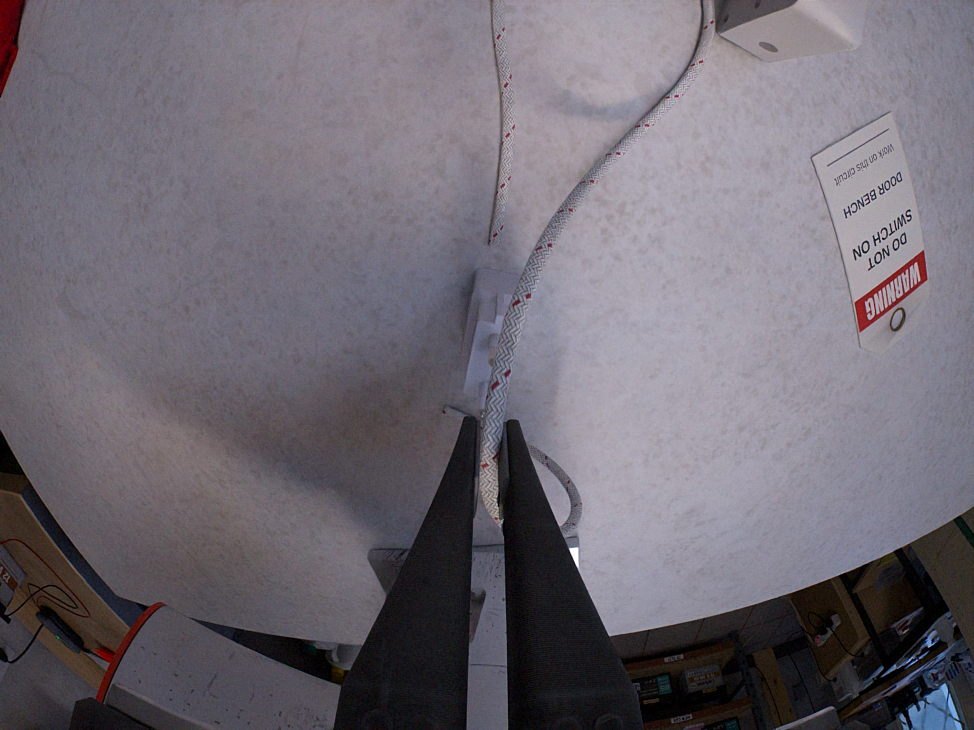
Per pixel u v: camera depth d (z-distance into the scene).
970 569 0.638
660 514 0.260
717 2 0.130
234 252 0.190
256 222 0.183
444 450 0.239
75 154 0.158
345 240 0.188
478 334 0.151
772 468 0.243
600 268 0.190
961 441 0.237
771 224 0.175
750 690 1.603
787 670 1.948
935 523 0.290
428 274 0.194
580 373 0.215
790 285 0.188
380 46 0.148
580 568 0.286
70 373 0.228
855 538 0.285
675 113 0.157
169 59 0.142
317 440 0.240
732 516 0.262
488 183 0.175
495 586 0.244
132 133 0.158
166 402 0.233
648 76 0.150
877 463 0.244
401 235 0.186
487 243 0.187
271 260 0.192
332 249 0.189
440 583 0.069
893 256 0.173
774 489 0.251
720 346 0.205
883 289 0.182
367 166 0.172
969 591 0.615
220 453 0.250
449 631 0.061
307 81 0.154
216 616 0.364
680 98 0.153
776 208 0.172
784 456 0.238
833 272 0.183
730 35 0.128
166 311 0.205
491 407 0.109
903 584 1.196
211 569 0.317
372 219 0.183
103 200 0.173
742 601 0.317
